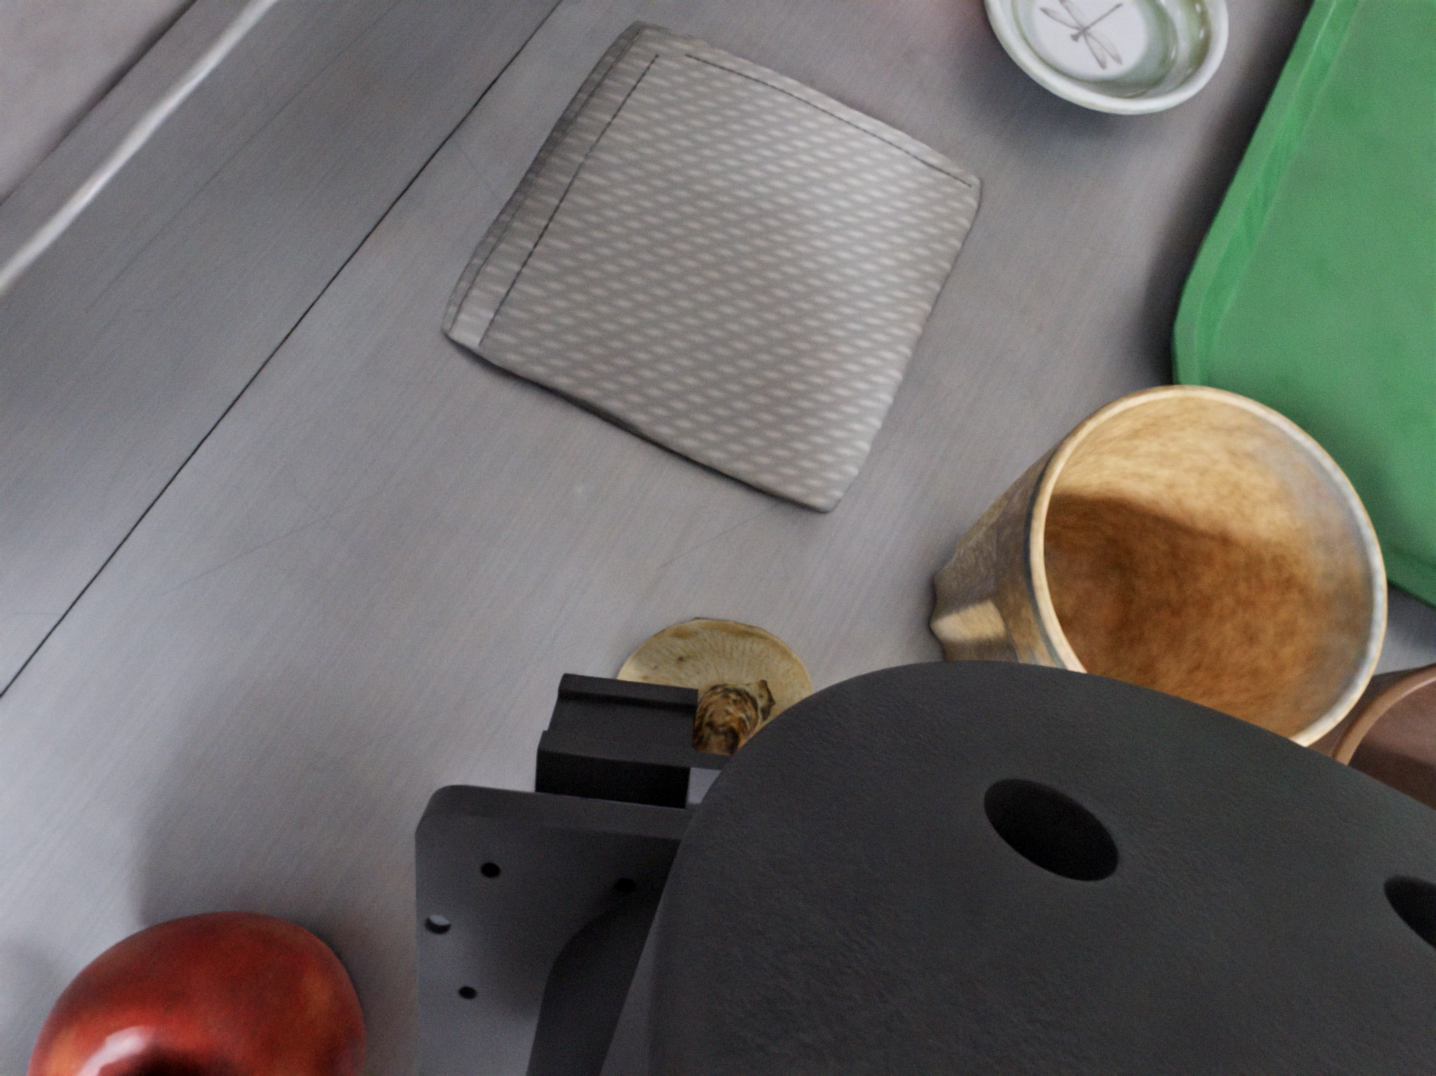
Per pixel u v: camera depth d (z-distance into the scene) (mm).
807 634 289
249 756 262
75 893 249
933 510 303
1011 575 209
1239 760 56
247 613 271
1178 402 214
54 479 230
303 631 272
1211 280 311
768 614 289
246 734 263
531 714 274
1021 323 323
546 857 130
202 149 215
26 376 204
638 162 312
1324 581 218
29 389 207
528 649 278
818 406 299
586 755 143
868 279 312
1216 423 220
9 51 177
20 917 246
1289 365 326
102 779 256
